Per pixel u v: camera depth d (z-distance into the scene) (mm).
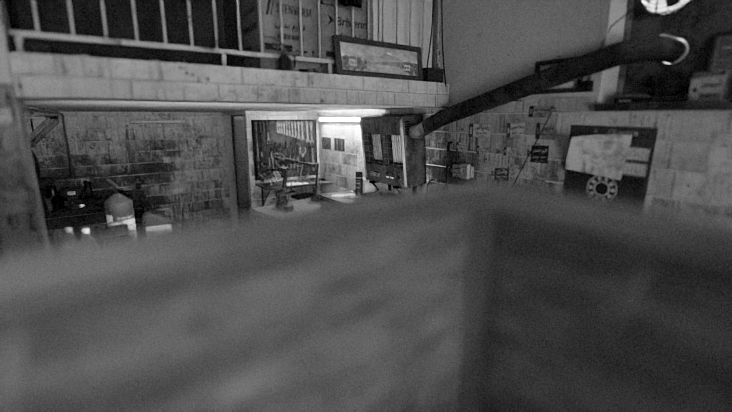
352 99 2431
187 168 4898
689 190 1758
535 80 2160
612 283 588
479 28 2639
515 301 745
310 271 574
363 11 2503
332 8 2368
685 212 1781
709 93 1673
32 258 352
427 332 759
